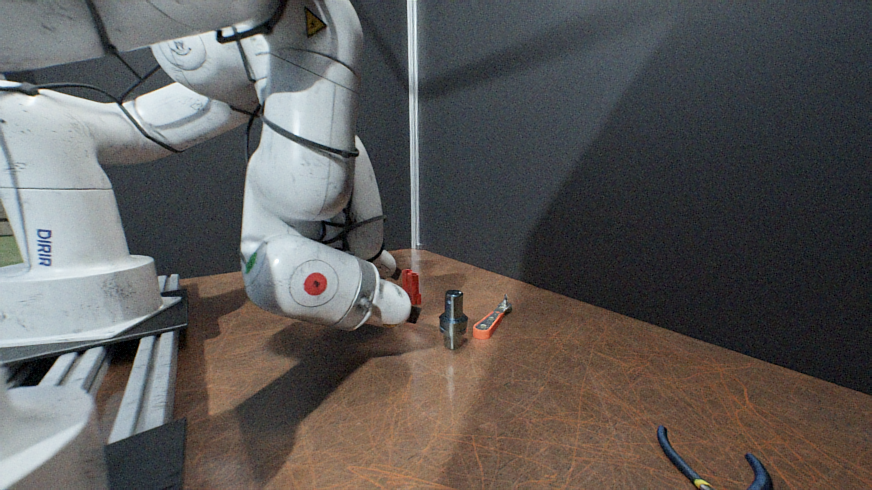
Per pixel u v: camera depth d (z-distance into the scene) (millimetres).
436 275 810
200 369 429
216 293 692
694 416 352
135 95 520
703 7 464
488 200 816
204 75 396
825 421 359
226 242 816
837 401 390
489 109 776
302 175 285
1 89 394
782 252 431
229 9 243
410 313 398
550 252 690
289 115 285
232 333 520
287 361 441
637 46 524
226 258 823
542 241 703
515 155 731
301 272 293
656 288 541
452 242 957
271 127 287
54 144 415
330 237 423
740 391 395
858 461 317
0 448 170
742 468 297
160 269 761
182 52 384
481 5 760
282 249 291
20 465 164
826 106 397
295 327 537
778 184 427
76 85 434
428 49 932
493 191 799
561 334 515
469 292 694
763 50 427
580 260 638
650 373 420
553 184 664
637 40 524
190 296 677
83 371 380
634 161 542
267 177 294
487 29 754
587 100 591
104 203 455
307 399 368
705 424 342
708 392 390
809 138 407
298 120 285
